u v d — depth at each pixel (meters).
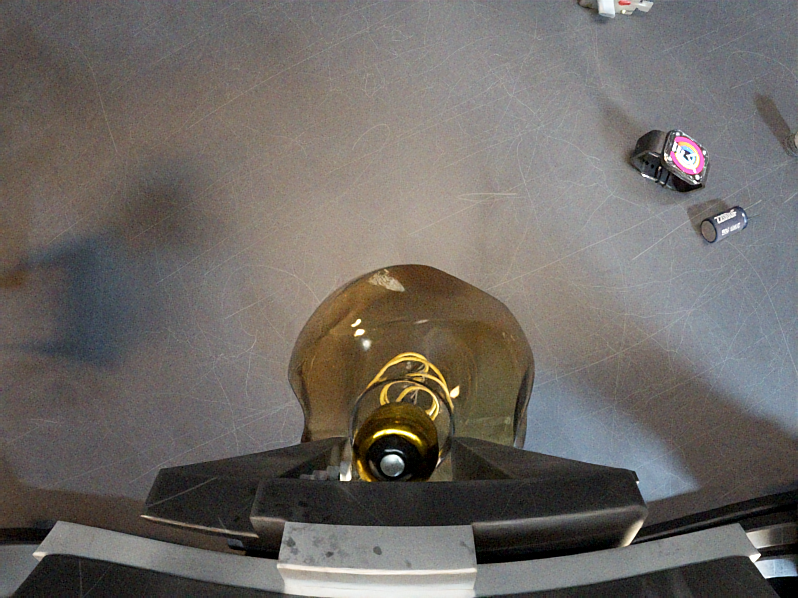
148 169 0.305
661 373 0.282
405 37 0.294
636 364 0.284
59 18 0.314
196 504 0.055
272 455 0.091
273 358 0.298
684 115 0.281
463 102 0.291
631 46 0.283
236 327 0.300
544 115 0.288
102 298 0.308
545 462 0.079
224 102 0.302
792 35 0.274
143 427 0.305
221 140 0.302
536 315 0.288
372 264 0.295
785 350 0.275
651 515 0.282
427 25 0.293
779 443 0.275
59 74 0.313
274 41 0.300
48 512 0.313
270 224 0.299
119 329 0.307
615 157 0.285
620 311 0.284
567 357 0.287
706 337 0.280
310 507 0.052
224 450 0.301
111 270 0.307
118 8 0.310
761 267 0.277
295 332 0.298
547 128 0.288
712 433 0.279
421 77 0.293
